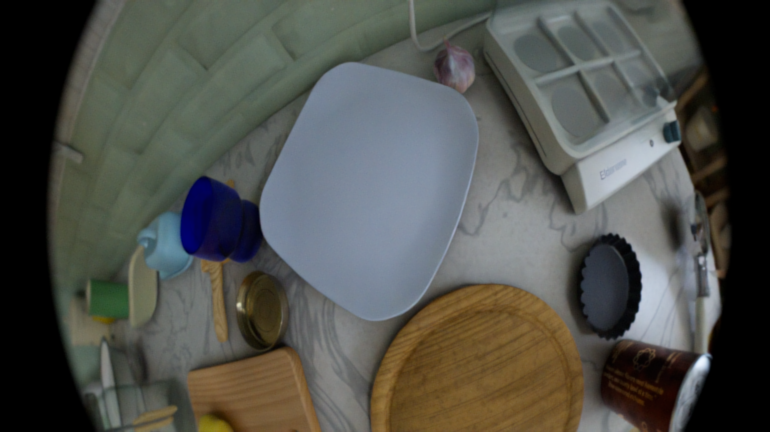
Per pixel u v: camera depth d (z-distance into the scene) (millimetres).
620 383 127
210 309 297
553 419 153
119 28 108
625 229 185
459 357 192
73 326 271
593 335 175
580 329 181
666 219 166
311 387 236
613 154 170
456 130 246
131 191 296
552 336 175
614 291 176
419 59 299
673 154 173
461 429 175
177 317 317
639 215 181
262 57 259
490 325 192
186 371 287
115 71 137
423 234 237
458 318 201
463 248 232
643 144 162
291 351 240
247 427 221
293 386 221
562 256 203
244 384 235
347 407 222
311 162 292
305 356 246
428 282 213
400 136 268
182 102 243
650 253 168
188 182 377
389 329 232
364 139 279
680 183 163
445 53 244
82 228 250
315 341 247
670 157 174
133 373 315
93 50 95
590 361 169
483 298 199
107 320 378
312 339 248
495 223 229
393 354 207
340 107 301
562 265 201
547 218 216
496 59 237
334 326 246
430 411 186
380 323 235
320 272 252
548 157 206
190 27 172
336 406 225
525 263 213
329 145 290
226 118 312
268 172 318
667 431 55
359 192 265
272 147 328
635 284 161
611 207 196
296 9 226
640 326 156
